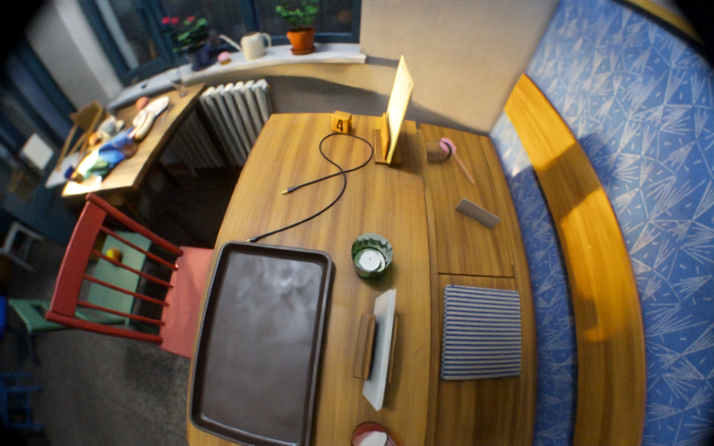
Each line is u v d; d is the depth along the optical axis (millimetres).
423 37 645
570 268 520
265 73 823
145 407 802
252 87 818
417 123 1074
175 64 765
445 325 641
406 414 324
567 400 431
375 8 554
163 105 646
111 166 509
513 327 630
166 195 1359
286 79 864
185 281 681
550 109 553
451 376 574
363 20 604
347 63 793
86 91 572
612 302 351
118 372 849
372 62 782
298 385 335
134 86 772
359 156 530
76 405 649
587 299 439
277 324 373
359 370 344
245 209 461
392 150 475
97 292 621
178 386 893
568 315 522
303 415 314
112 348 901
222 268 398
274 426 303
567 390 445
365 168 515
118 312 442
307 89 922
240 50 712
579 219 488
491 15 487
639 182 280
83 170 534
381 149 530
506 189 897
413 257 435
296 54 727
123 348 917
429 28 604
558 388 484
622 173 331
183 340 603
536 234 721
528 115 682
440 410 562
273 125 574
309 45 706
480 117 964
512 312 649
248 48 671
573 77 420
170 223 1268
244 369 338
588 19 251
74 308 299
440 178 889
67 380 703
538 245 707
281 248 403
